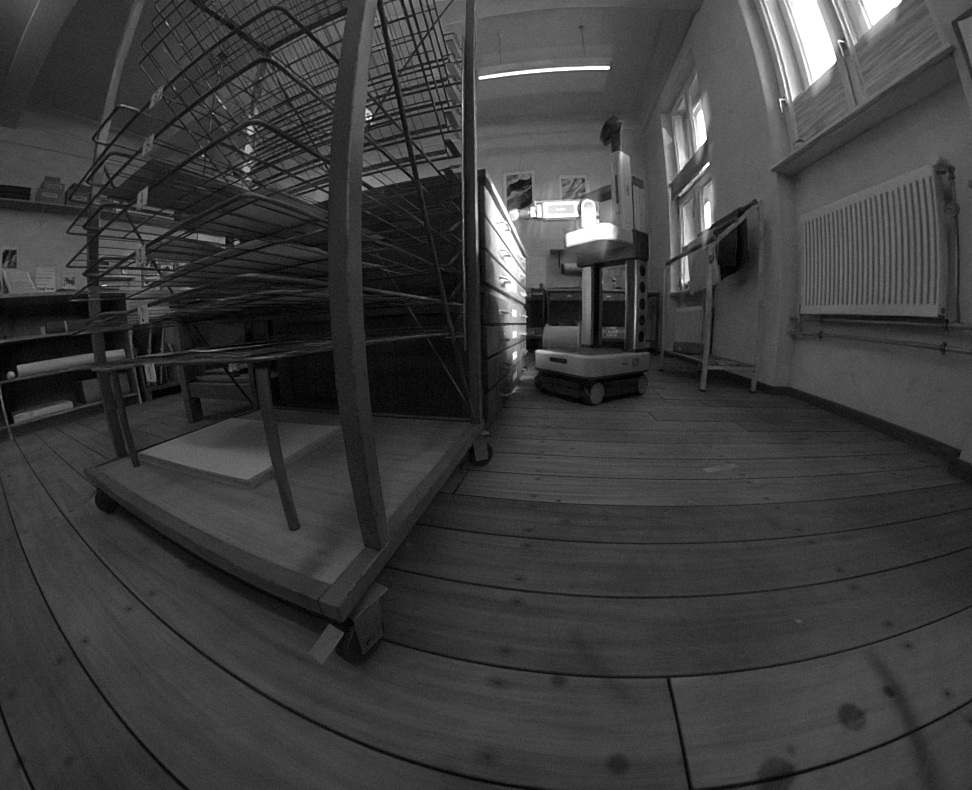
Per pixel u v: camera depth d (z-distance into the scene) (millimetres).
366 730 234
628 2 1672
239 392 1178
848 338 1107
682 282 3564
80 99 1396
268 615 369
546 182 4483
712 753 181
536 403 1655
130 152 2592
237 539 361
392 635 370
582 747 219
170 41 1440
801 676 225
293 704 246
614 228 1462
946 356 590
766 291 1729
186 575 403
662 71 2664
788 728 174
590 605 421
